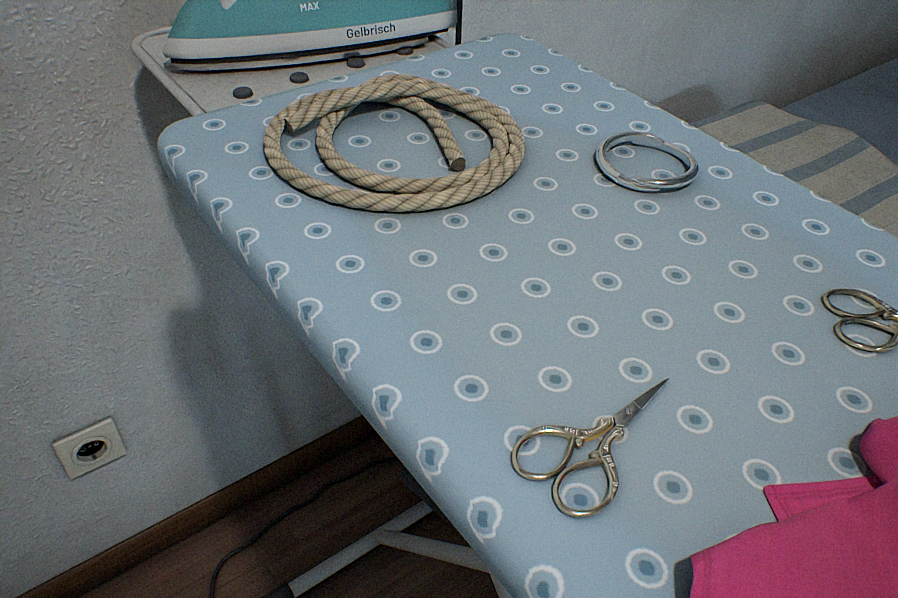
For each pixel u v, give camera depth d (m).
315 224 0.474
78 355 0.932
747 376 0.392
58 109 0.750
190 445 1.152
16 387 0.903
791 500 0.334
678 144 0.571
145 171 0.846
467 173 0.505
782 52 1.584
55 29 0.707
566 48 1.161
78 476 1.047
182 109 0.831
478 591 1.209
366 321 0.410
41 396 0.933
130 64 0.768
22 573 1.087
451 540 1.274
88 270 0.873
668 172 0.540
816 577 0.299
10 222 0.785
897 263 0.471
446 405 0.368
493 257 0.457
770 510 0.332
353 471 1.361
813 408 0.377
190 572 1.210
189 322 1.011
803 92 1.753
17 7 0.678
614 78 1.279
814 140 1.276
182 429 1.121
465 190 0.490
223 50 0.657
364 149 0.544
